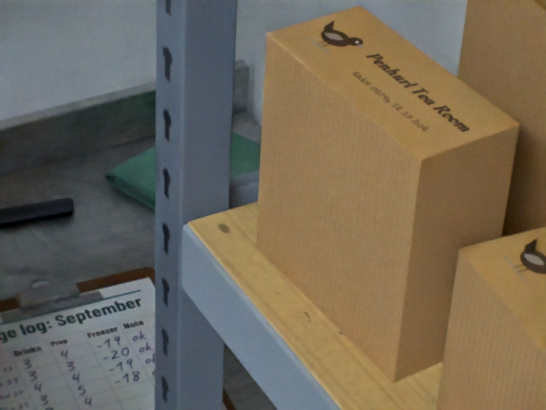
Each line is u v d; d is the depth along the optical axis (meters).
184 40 0.811
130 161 1.715
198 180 0.867
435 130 0.721
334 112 0.752
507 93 0.818
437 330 0.777
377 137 0.727
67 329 1.511
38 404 1.428
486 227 0.756
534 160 0.809
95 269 1.591
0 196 1.682
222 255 0.855
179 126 0.843
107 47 1.718
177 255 0.893
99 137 1.748
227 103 0.848
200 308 0.886
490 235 0.761
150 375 1.465
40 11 1.651
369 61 0.767
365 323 0.786
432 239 0.737
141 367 1.473
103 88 1.745
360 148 0.742
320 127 0.767
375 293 0.769
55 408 1.425
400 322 0.758
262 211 0.843
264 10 1.780
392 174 0.725
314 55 0.769
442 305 0.769
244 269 0.847
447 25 1.461
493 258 0.702
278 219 0.831
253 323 0.826
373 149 0.733
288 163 0.804
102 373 1.464
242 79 1.807
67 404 1.429
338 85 0.748
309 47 0.775
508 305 0.676
